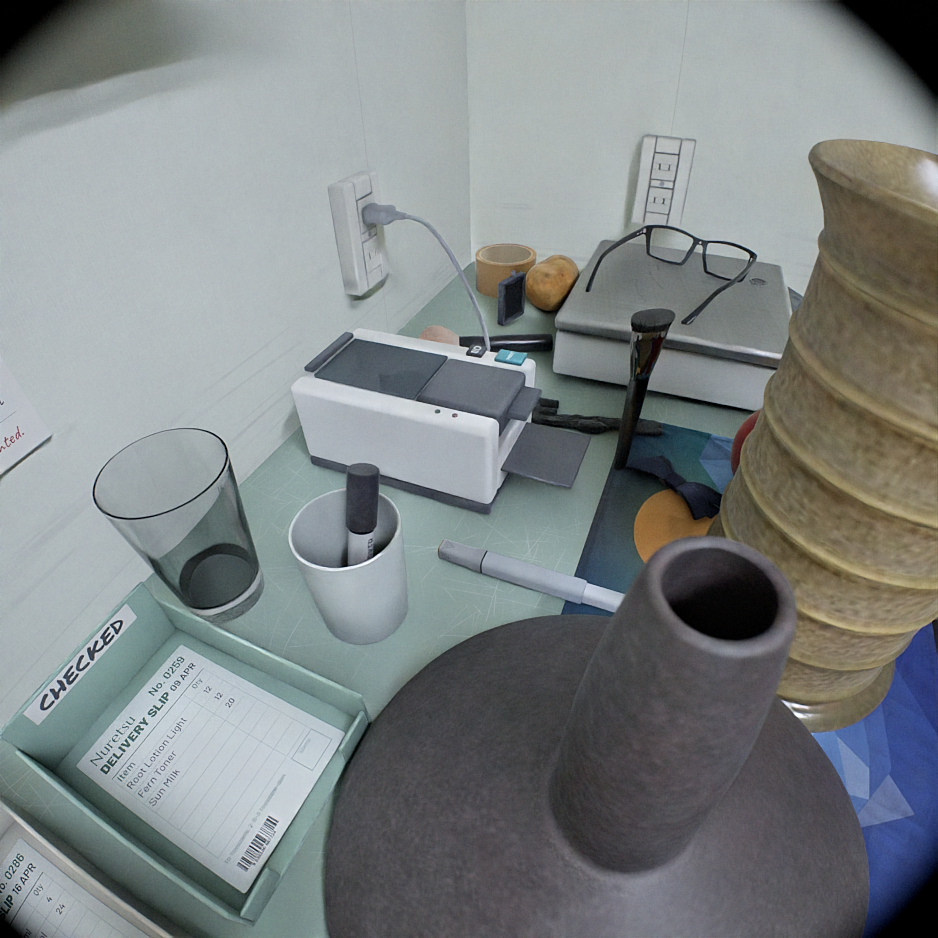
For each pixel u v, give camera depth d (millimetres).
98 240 337
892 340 188
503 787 236
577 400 599
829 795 253
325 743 332
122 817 299
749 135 649
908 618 256
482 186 844
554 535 457
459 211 842
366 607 353
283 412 573
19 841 283
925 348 178
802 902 204
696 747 125
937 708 322
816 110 595
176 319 416
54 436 346
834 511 238
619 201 776
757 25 561
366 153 582
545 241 862
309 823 299
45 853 280
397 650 384
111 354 371
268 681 366
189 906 268
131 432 405
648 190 731
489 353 491
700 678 112
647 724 128
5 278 288
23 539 342
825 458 233
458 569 435
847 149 227
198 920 263
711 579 138
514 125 763
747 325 540
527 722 260
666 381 571
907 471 204
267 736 337
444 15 638
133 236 360
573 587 396
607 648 139
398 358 520
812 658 294
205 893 252
